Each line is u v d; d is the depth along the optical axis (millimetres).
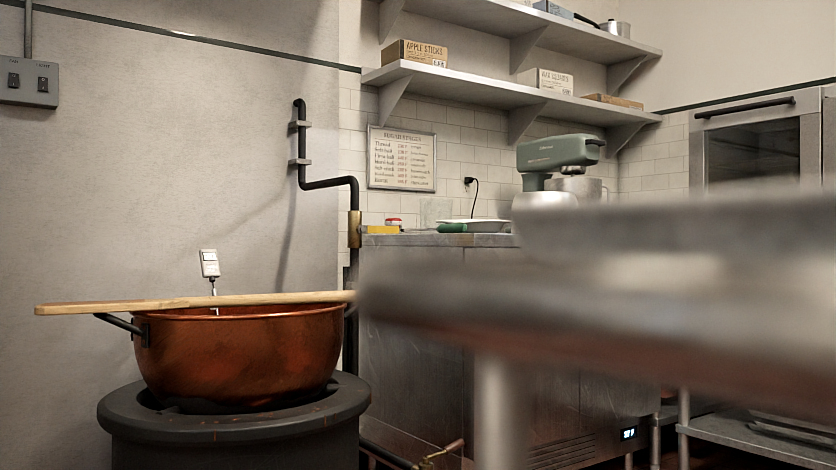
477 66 2632
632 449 2193
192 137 1930
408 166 2413
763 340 80
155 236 1864
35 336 1682
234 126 2008
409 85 2313
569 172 2297
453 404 1763
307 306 1670
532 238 262
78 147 1745
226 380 1236
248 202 2035
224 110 1989
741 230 183
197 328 1225
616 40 2760
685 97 2895
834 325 74
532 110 2621
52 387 1705
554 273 114
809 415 79
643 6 3085
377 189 2334
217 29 1977
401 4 2212
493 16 2464
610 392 2042
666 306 92
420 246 1909
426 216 2469
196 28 1939
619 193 3191
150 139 1857
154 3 1866
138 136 1838
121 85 1811
